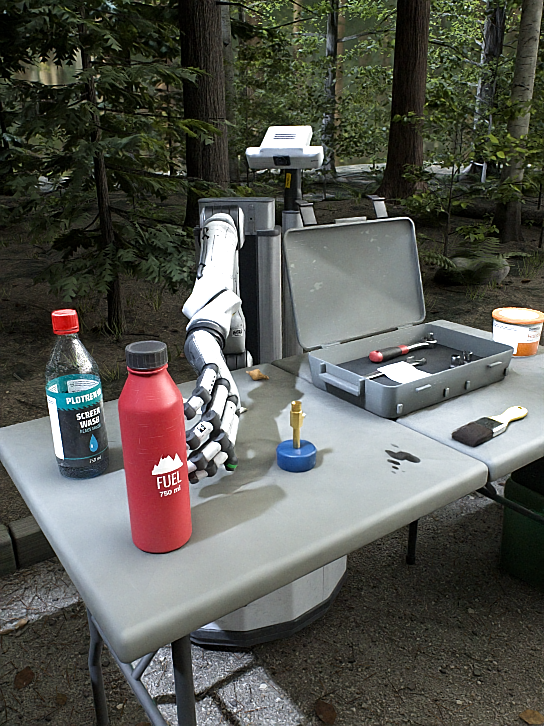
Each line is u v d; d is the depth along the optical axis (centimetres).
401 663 149.6
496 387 121.1
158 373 66.8
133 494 70.2
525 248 656.4
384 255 136.0
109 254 359.2
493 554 188.7
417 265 140.7
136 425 66.5
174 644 77.0
